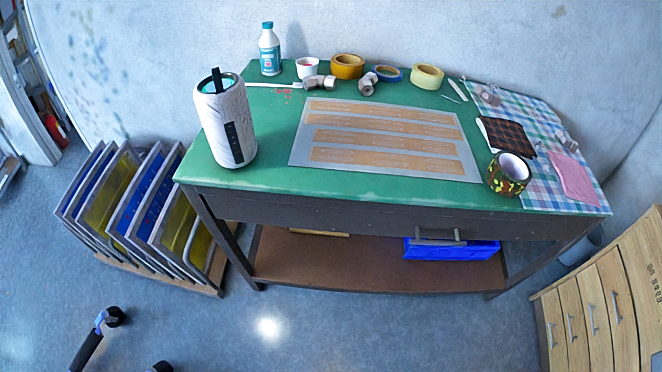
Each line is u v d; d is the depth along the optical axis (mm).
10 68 763
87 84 916
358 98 698
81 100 993
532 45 683
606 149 944
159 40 790
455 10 664
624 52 525
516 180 459
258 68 809
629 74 584
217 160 497
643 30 390
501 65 779
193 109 1065
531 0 557
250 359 914
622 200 960
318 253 1046
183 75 925
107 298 973
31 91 1391
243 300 1083
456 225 559
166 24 740
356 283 969
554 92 802
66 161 1595
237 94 400
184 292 1073
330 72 788
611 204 1061
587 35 563
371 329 1027
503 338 957
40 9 491
